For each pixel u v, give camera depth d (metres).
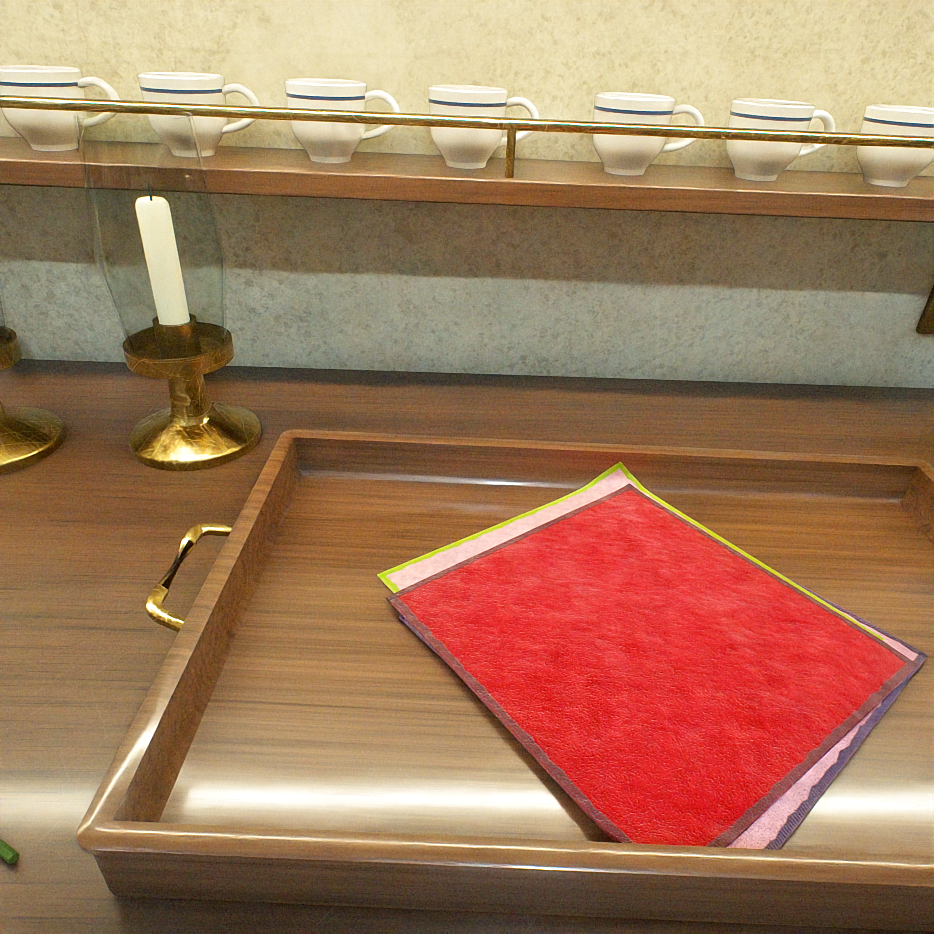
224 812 0.288
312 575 0.413
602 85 0.555
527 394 0.653
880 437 0.610
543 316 0.657
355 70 0.547
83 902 0.265
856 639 0.378
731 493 0.505
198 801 0.291
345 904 0.263
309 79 0.529
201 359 0.494
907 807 0.302
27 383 0.630
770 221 0.614
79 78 0.509
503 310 0.654
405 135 0.573
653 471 0.500
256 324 0.658
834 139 0.491
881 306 0.657
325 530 0.450
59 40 0.534
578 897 0.257
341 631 0.376
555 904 0.260
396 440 0.492
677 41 0.540
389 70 0.548
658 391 0.670
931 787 0.311
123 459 0.529
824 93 0.561
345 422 0.592
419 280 0.637
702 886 0.251
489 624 0.376
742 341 0.674
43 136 0.509
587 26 0.534
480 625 0.375
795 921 0.263
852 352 0.681
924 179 0.577
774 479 0.501
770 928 0.267
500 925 0.264
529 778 0.307
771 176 0.536
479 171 0.521
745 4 0.528
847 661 0.364
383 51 0.541
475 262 0.629
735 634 0.377
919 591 0.424
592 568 0.419
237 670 0.351
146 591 0.409
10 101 0.471
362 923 0.262
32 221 0.605
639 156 0.519
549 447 0.493
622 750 0.313
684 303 0.653
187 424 0.533
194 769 0.304
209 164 0.499
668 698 0.338
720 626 0.382
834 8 0.530
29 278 0.631
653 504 0.479
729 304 0.654
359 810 0.291
